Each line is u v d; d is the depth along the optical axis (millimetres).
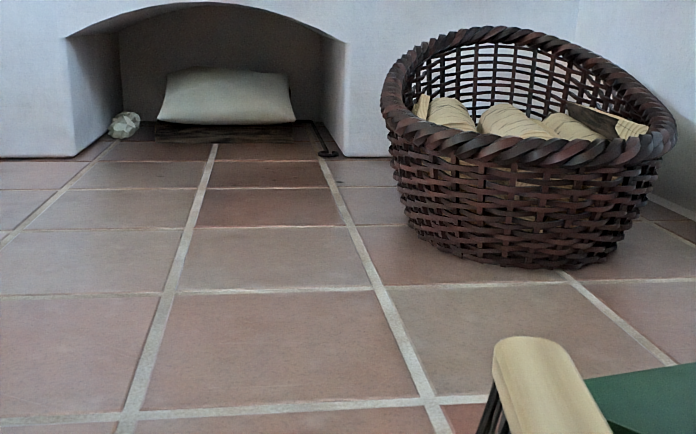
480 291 632
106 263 682
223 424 417
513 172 617
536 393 319
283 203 916
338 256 717
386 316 578
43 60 1109
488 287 642
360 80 1183
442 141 643
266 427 415
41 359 490
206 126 1343
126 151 1238
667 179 941
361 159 1218
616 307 605
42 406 432
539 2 1182
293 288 632
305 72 1608
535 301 613
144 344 517
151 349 511
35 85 1118
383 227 820
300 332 541
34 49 1102
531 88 1035
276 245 747
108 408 431
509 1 1175
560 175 615
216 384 462
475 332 549
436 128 651
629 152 603
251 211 875
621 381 475
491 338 539
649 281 671
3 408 428
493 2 1172
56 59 1111
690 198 892
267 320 561
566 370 341
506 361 348
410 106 967
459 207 663
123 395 446
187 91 1326
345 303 598
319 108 1637
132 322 553
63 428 409
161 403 438
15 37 1093
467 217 670
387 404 446
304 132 1490
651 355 517
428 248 749
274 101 1328
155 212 861
